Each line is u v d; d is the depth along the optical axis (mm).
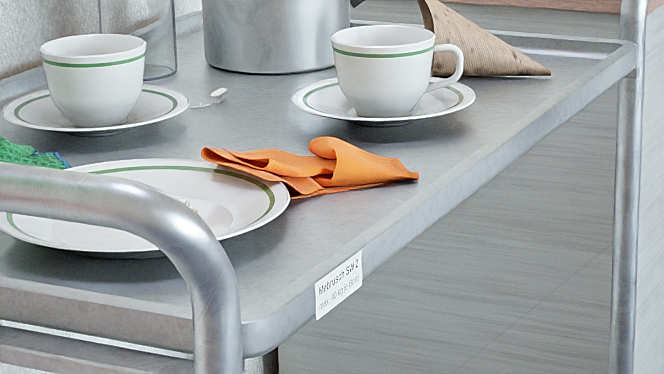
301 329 1928
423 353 1861
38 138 1243
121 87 1230
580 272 1744
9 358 870
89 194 763
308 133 1240
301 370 1945
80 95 1224
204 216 1034
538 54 1487
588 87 1320
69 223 1026
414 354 1867
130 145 1218
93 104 1227
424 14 1430
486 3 1696
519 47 1500
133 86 1239
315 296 887
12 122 1221
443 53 1378
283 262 962
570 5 1656
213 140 1227
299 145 1208
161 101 1289
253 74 1435
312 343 1926
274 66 1425
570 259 1745
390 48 1220
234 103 1335
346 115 1258
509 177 1750
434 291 1832
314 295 885
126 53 1222
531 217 1752
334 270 905
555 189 1730
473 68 1388
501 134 1166
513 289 1786
